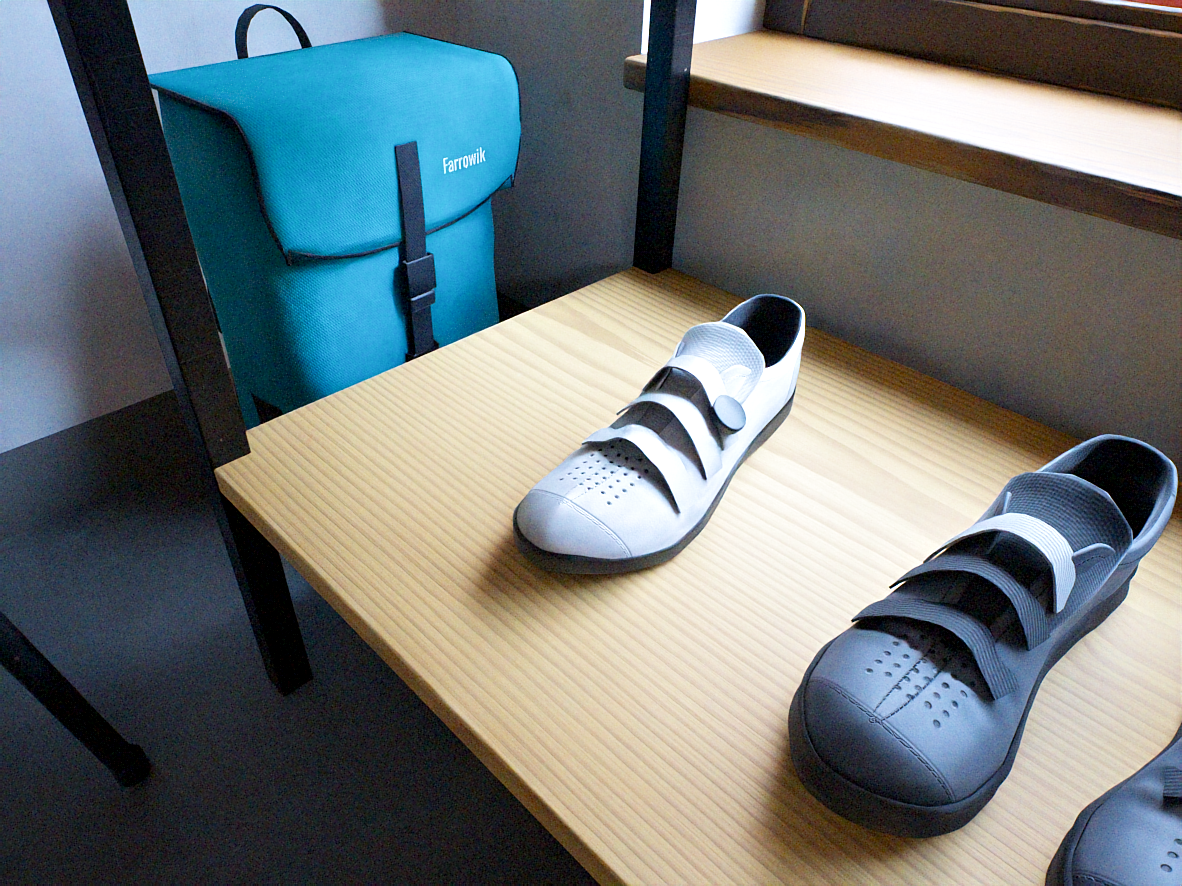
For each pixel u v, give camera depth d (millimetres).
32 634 786
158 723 712
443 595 490
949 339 712
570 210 988
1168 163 577
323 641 787
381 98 706
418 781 675
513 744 412
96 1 410
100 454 920
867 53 840
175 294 504
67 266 812
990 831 382
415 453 599
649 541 495
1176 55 680
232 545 631
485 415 640
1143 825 337
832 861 369
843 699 380
